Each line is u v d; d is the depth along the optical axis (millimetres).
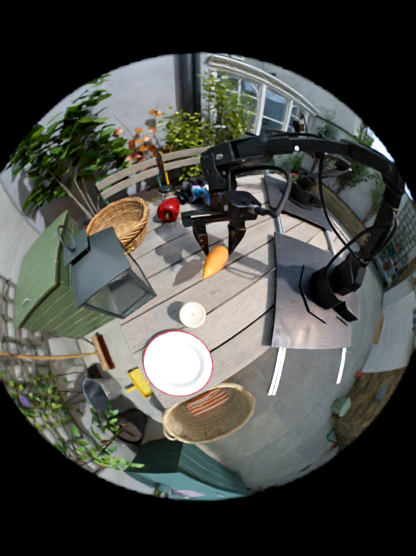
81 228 1099
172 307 352
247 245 433
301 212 493
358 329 871
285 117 840
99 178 730
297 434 459
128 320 338
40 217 652
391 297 690
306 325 295
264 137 113
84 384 567
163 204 412
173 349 303
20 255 440
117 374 830
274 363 276
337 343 258
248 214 165
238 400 704
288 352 902
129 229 465
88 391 570
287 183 122
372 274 1194
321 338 274
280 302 326
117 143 571
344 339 258
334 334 272
